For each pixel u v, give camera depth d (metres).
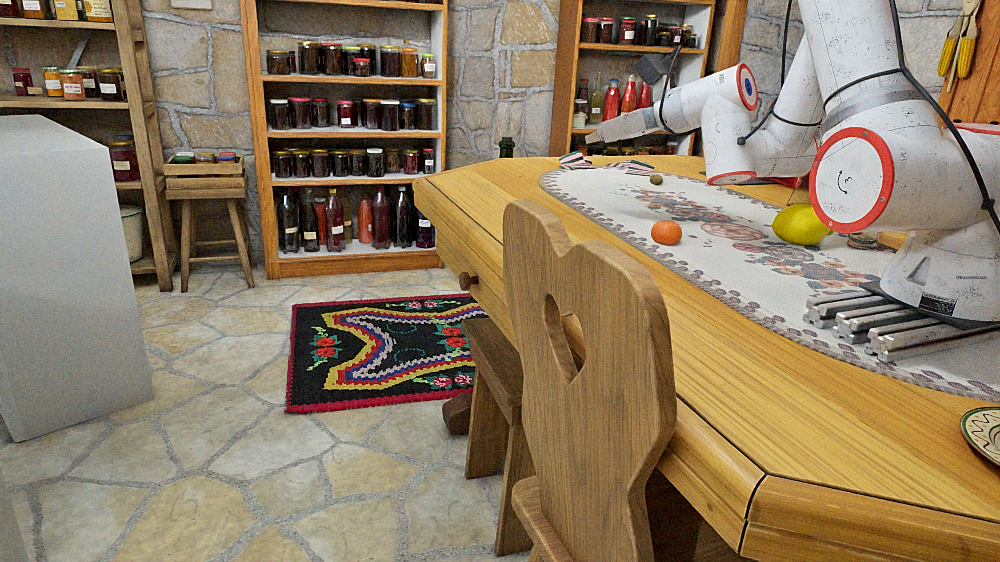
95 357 1.755
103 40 2.525
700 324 0.772
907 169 0.640
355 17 2.782
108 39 2.529
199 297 2.629
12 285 1.566
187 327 2.363
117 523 1.429
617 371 0.569
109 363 1.786
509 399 1.197
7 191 1.504
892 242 1.160
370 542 1.413
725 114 1.022
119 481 1.560
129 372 1.834
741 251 1.057
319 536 1.423
